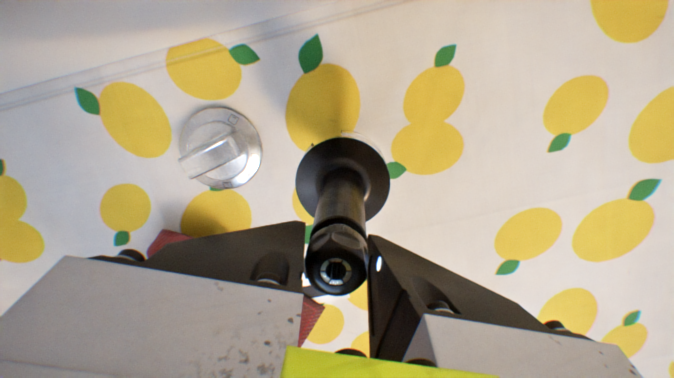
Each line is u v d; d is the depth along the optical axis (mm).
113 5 117
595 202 251
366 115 236
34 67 182
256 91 233
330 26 220
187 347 54
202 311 60
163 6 133
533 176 246
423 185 250
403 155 244
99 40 160
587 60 222
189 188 256
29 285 285
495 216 256
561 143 239
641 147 238
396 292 90
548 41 219
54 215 265
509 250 265
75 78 234
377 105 234
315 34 222
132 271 64
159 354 52
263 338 58
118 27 146
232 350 55
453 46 222
